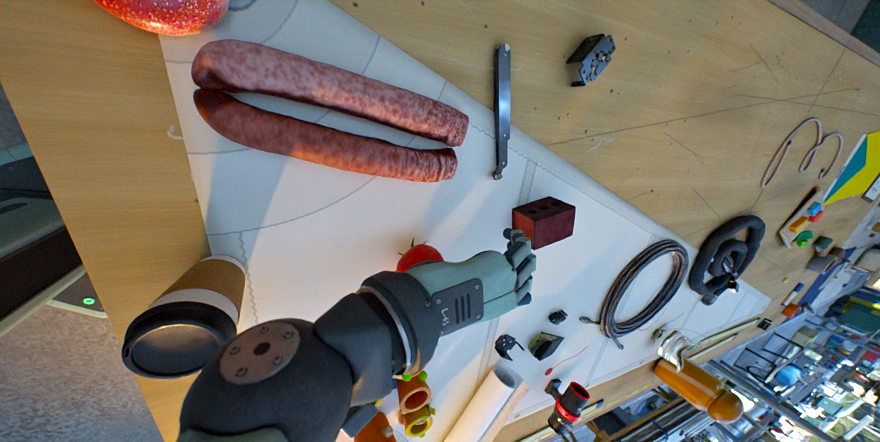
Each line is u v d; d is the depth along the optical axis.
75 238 0.230
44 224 0.547
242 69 0.201
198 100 0.204
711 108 0.502
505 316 0.506
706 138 0.533
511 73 0.323
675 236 0.641
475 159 0.350
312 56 0.243
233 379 0.101
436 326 0.159
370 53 0.260
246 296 0.304
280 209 0.283
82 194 0.221
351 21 0.244
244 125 0.216
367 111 0.249
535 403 0.701
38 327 0.885
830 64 0.608
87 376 0.996
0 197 0.563
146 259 0.255
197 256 0.270
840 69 0.636
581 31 0.337
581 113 0.388
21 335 0.876
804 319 6.462
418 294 0.159
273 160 0.263
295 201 0.285
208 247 0.271
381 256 0.352
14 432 0.976
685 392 0.864
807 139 0.716
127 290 0.259
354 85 0.236
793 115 0.634
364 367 0.137
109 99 0.206
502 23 0.297
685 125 0.492
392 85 0.256
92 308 0.715
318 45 0.242
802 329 6.751
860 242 1.507
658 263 0.662
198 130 0.233
